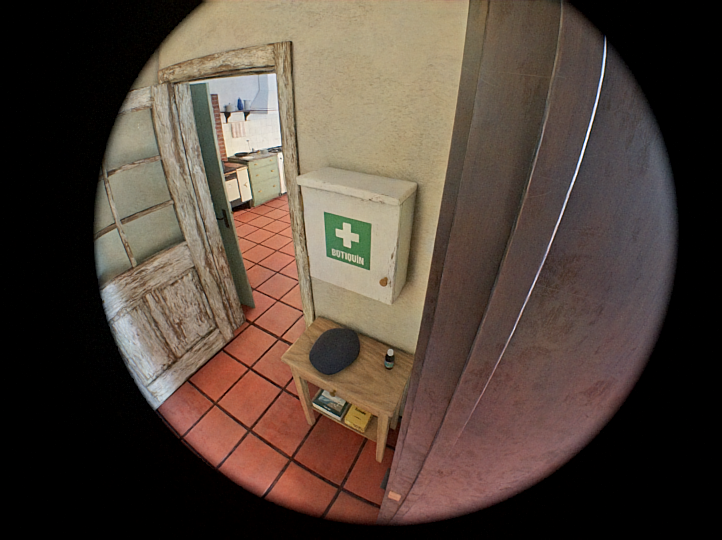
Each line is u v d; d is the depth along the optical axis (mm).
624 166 137
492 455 313
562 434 246
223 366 1910
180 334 1671
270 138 5295
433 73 747
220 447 1370
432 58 730
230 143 4459
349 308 1368
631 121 125
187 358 1736
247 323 2331
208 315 1882
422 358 299
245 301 2493
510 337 209
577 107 128
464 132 181
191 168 1564
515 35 134
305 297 1471
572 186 155
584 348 196
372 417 1466
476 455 328
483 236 195
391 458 1451
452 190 202
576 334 194
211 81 3797
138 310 1347
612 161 139
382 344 1344
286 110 999
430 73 751
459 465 360
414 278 1102
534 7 123
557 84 127
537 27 127
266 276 2968
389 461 1435
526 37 132
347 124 933
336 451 1468
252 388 1784
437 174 874
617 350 183
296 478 1295
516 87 146
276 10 847
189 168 1551
